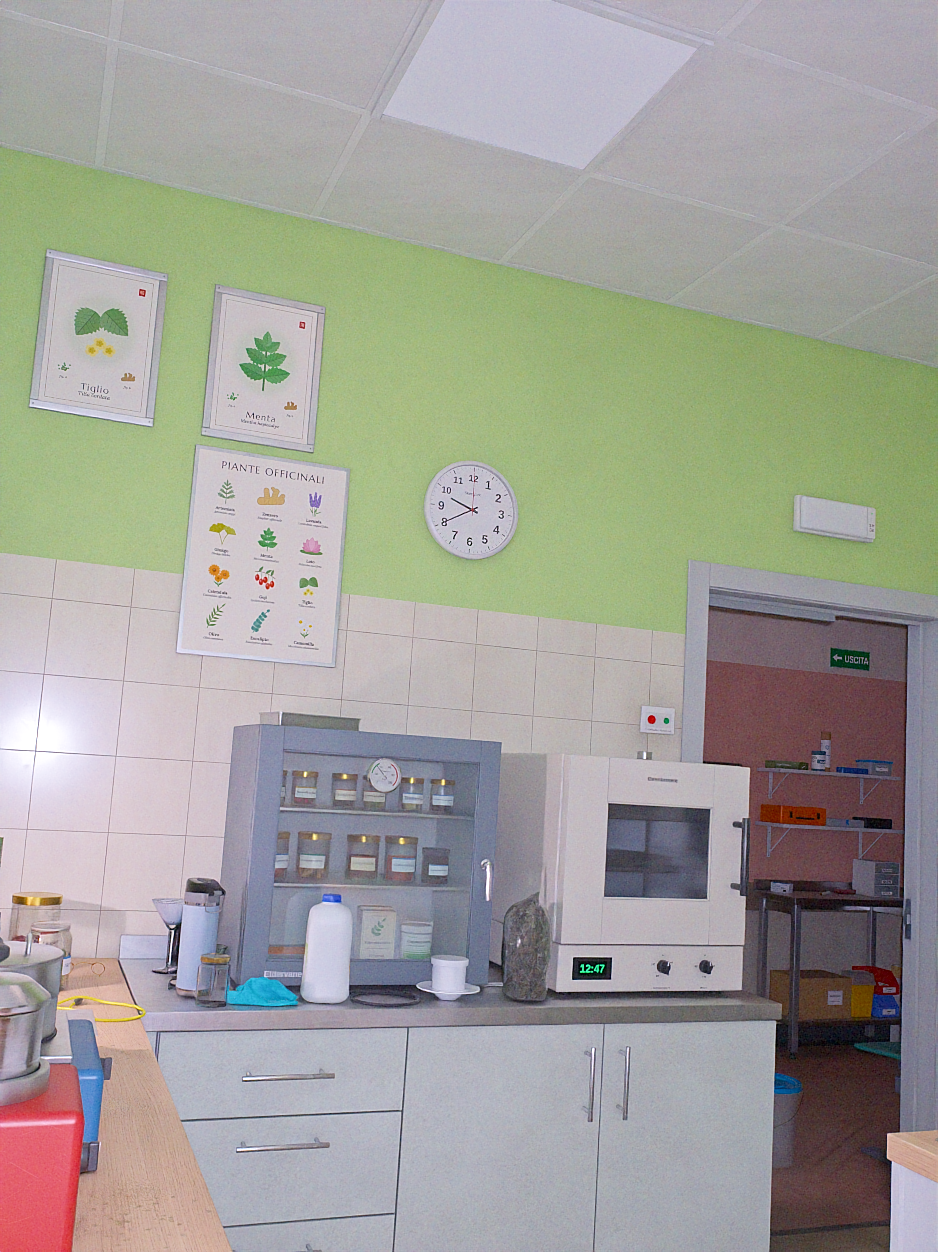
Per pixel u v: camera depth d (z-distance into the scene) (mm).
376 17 2403
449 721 3323
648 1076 2753
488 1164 2588
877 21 2316
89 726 2962
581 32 2391
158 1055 2354
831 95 2570
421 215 3245
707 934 2919
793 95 2579
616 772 2867
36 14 2464
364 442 3306
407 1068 2541
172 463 3101
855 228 3161
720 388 3774
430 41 2452
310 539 3213
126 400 3066
